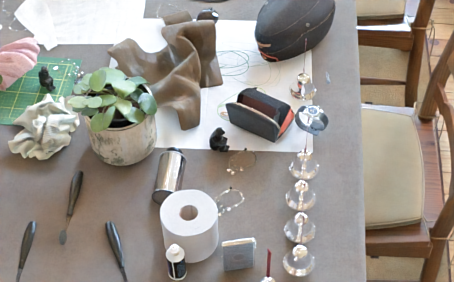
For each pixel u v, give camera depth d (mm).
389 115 2293
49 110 1965
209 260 1743
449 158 2845
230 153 1910
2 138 1947
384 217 2097
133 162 1869
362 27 2548
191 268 1732
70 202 1823
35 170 1889
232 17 2177
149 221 1803
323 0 2073
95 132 1759
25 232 1767
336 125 1953
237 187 1853
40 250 1761
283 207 1820
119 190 1853
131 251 1758
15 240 1776
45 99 1963
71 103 1749
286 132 1944
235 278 1716
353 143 1913
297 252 1688
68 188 1858
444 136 2904
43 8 2195
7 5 2228
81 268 1734
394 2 2571
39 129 1894
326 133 1940
